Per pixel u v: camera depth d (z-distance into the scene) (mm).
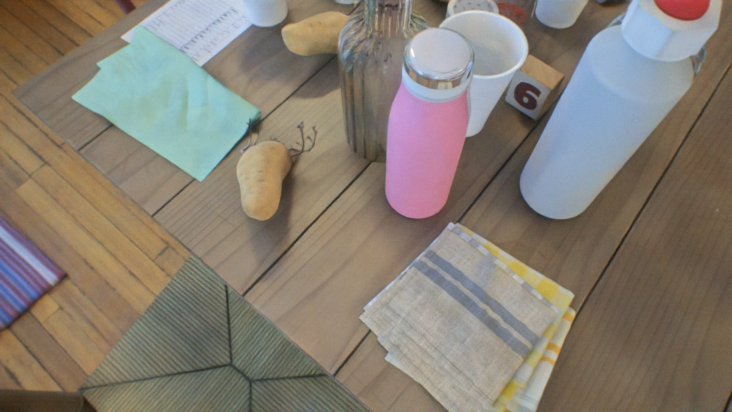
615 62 358
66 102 610
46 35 1691
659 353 473
